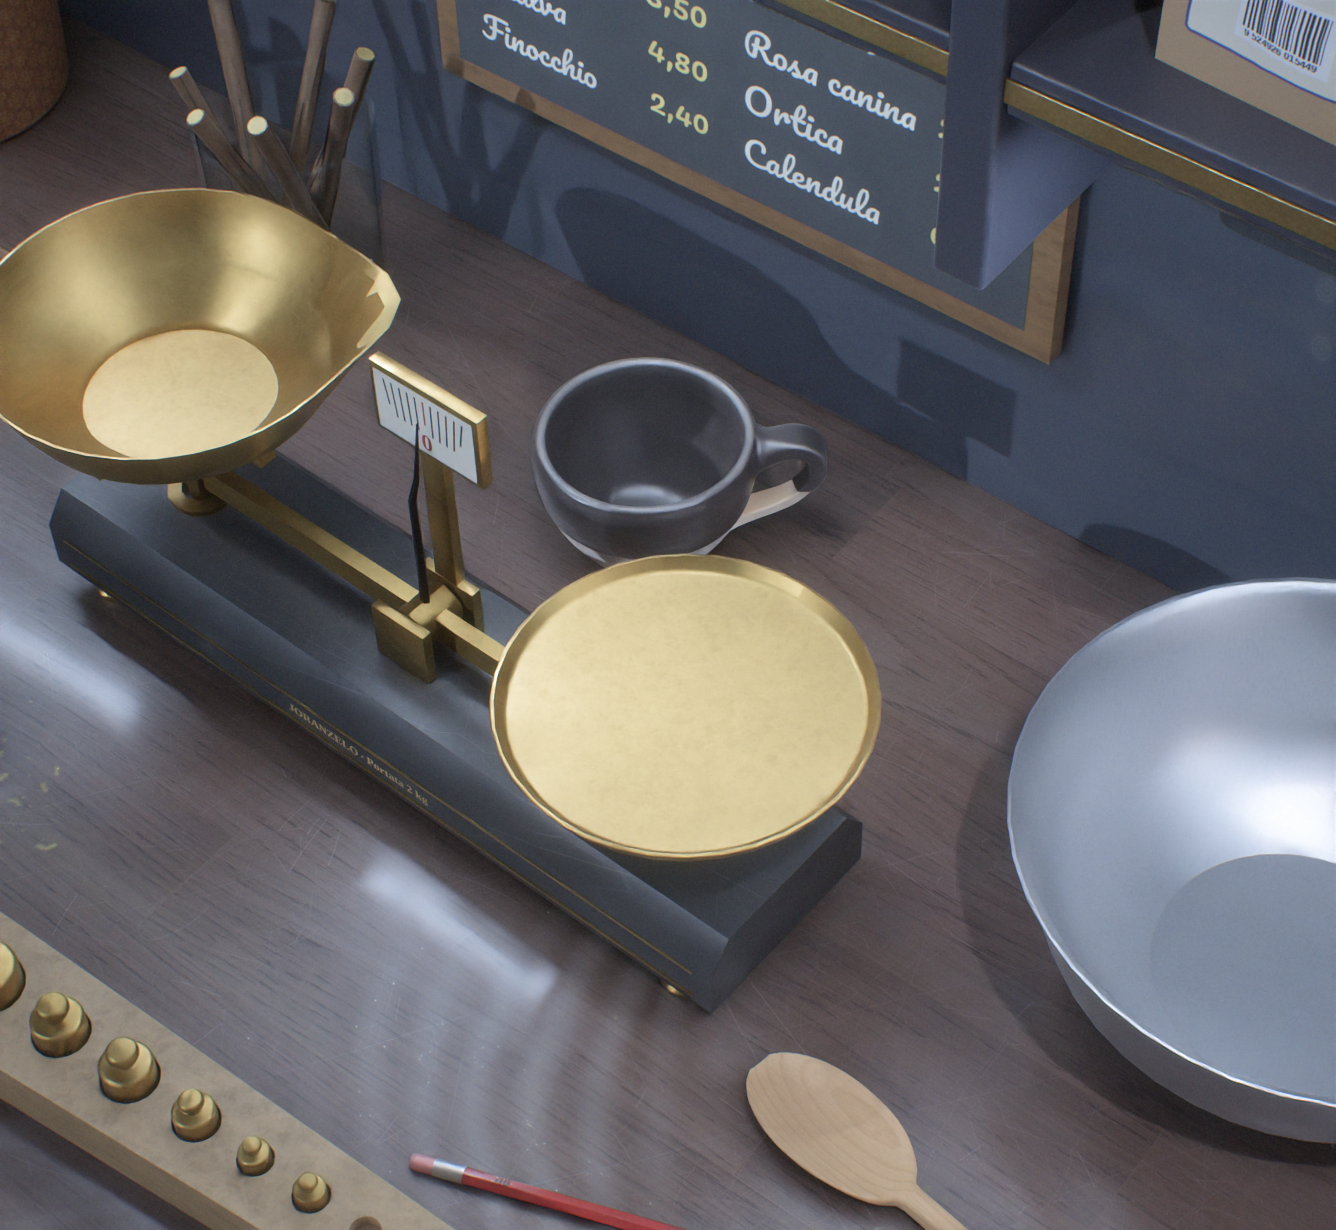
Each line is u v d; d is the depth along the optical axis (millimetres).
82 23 1617
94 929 1191
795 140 1253
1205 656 1174
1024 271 1210
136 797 1238
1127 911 1166
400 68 1439
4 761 1253
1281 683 1188
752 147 1276
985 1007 1153
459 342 1429
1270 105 861
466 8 1348
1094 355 1235
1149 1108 1119
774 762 1081
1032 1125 1115
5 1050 1116
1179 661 1171
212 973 1174
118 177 1524
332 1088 1135
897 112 1198
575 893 1153
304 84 1376
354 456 1376
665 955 1131
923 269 1253
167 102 1566
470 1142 1117
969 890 1192
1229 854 1196
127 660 1291
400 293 1455
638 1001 1159
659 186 1361
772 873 1133
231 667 1254
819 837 1144
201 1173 1077
